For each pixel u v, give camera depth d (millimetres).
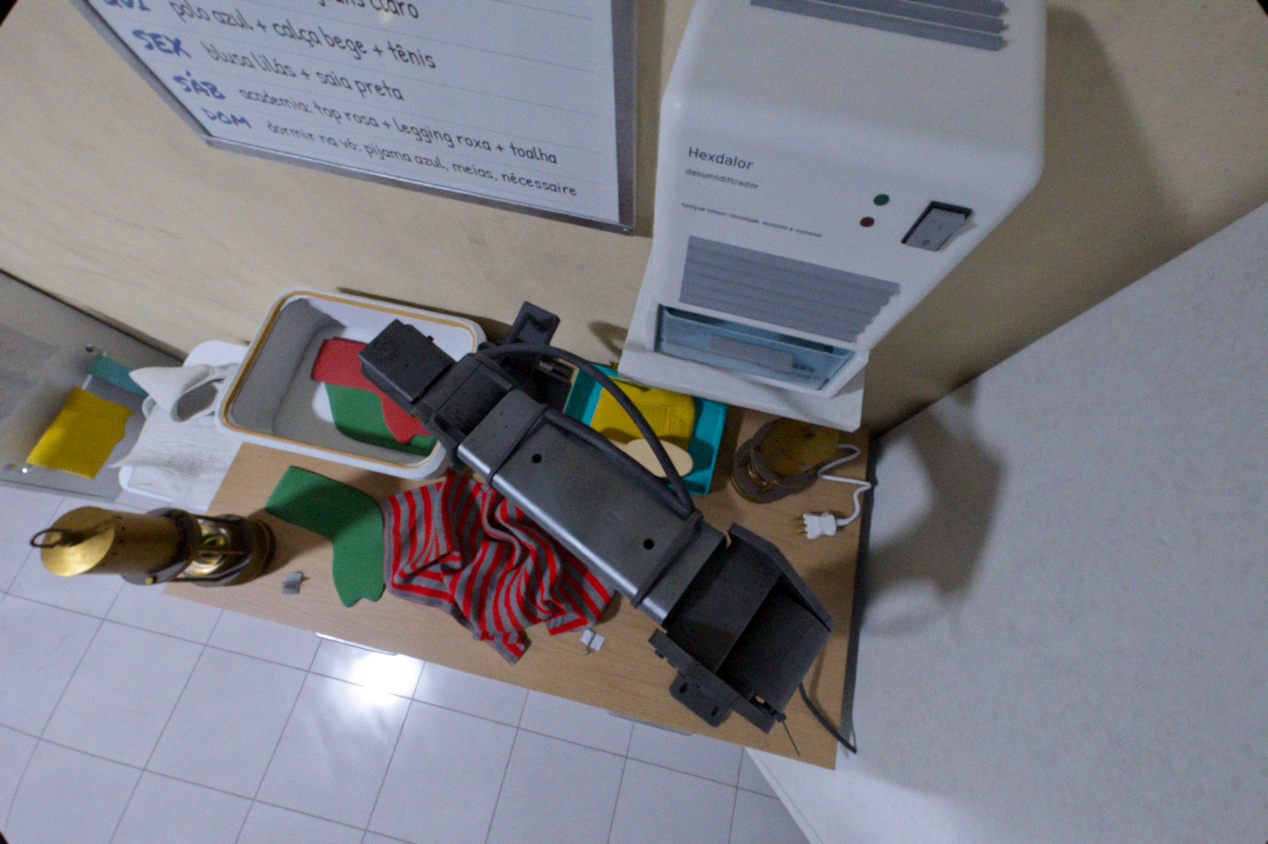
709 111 191
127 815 1322
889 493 703
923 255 226
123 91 479
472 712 1408
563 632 658
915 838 485
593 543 284
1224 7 238
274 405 743
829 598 684
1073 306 446
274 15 353
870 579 699
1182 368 333
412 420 735
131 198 669
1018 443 468
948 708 479
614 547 280
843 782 643
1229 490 290
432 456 650
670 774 1370
